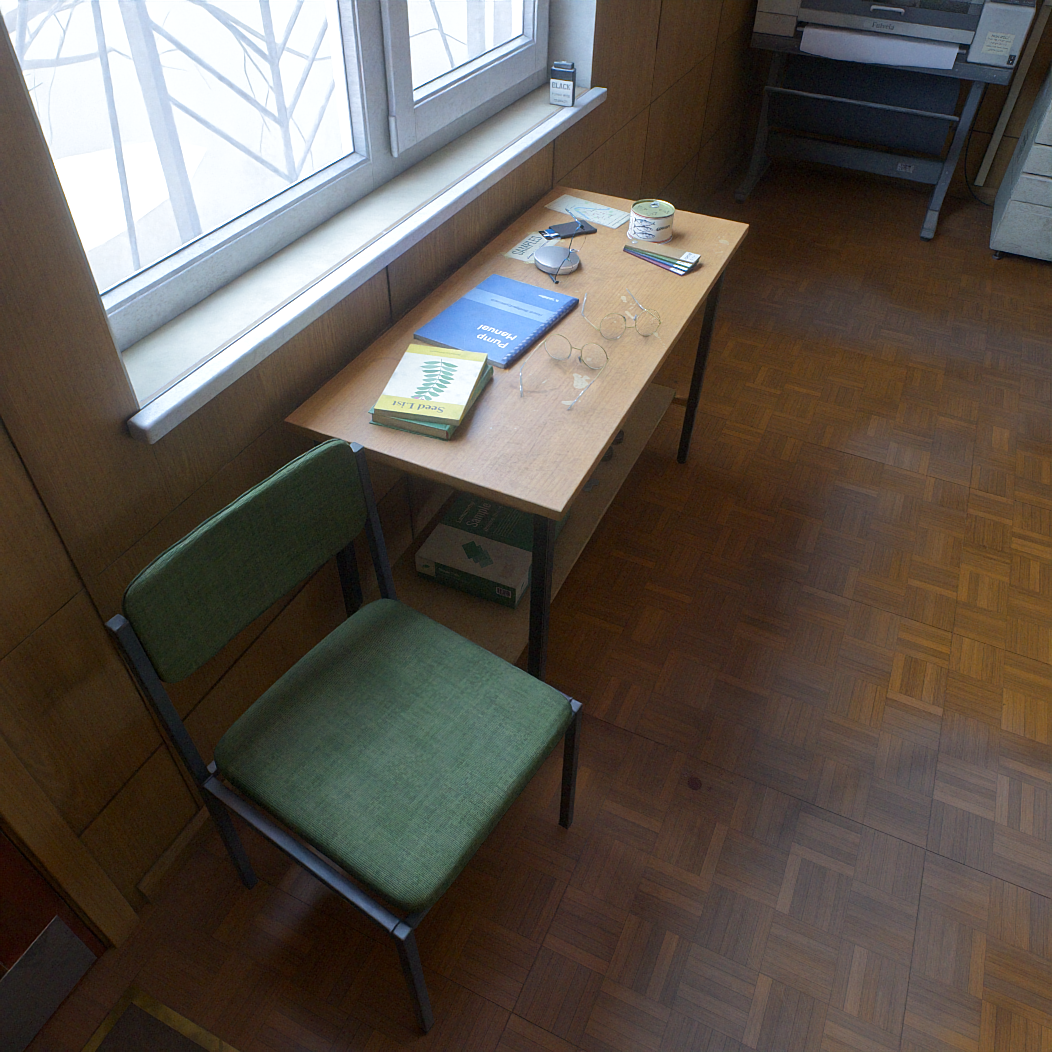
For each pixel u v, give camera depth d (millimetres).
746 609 2109
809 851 1649
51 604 1120
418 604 1782
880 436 2652
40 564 1083
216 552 1170
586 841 1656
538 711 1333
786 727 1858
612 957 1497
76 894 1330
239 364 1257
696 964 1491
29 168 900
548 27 2211
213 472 1344
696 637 2039
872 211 3952
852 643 2036
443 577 1802
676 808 1711
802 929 1539
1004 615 2112
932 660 2003
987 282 3449
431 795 1225
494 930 1527
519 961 1488
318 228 1588
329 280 1437
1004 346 3077
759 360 2962
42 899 1282
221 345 1279
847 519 2363
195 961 1474
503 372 1539
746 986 1465
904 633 2062
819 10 3366
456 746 1288
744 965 1491
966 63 3264
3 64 839
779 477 2491
